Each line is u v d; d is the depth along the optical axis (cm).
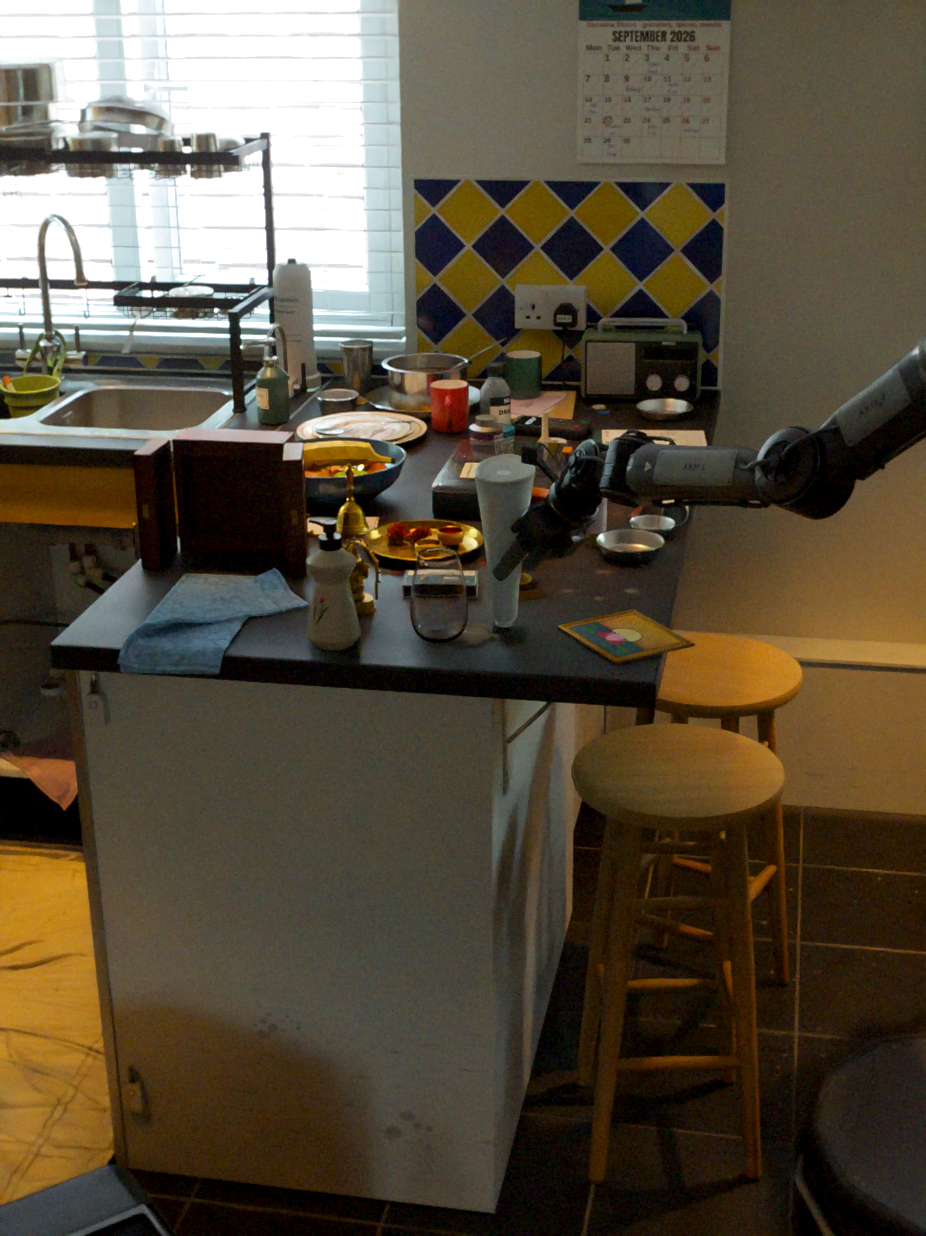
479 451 311.9
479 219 369.7
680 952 337.7
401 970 256.7
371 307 397.8
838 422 196.4
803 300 363.6
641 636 244.4
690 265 364.8
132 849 258.2
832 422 197.2
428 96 363.5
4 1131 288.2
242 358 357.3
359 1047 263.1
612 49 352.5
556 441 333.4
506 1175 278.1
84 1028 314.8
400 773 245.1
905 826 383.1
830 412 370.8
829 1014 317.7
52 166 356.3
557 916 327.8
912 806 387.3
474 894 249.8
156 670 240.8
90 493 343.2
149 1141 277.5
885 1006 319.8
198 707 247.5
